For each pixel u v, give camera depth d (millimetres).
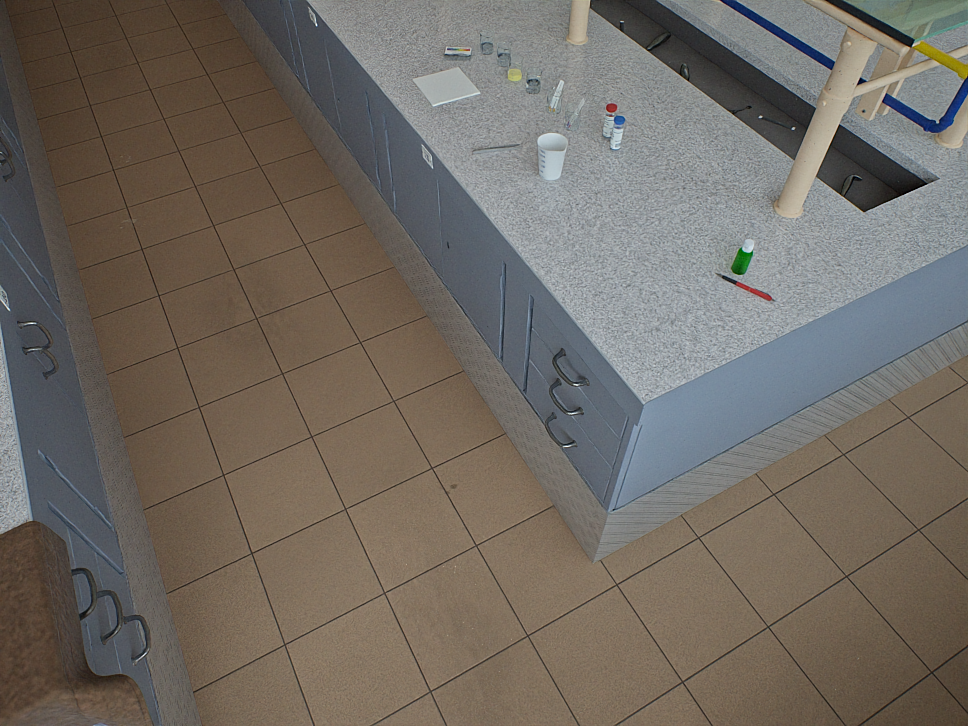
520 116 1973
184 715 1716
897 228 1679
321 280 2812
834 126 1516
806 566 2077
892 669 1900
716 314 1515
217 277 2826
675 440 1682
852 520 2165
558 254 1632
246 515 2189
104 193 3154
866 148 1946
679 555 2100
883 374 2179
